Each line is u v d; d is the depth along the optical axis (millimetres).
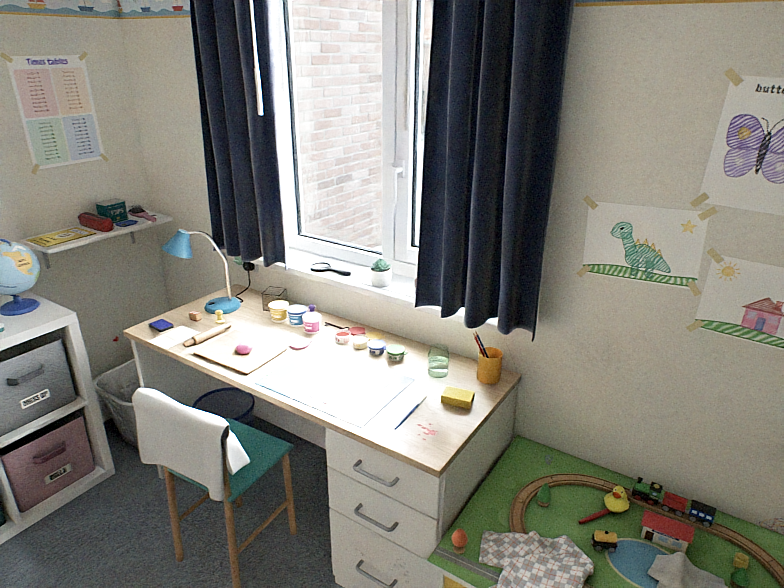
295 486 2361
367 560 1758
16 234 2240
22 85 2135
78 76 2296
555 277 1683
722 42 1268
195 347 1986
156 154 2561
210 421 1608
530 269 1656
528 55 1384
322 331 2105
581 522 1565
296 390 1738
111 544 2080
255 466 1866
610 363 1679
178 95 2343
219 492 1645
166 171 2562
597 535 1474
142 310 2805
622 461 1767
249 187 2153
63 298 2458
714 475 1617
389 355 1902
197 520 2188
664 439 1665
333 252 2360
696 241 1435
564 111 1508
